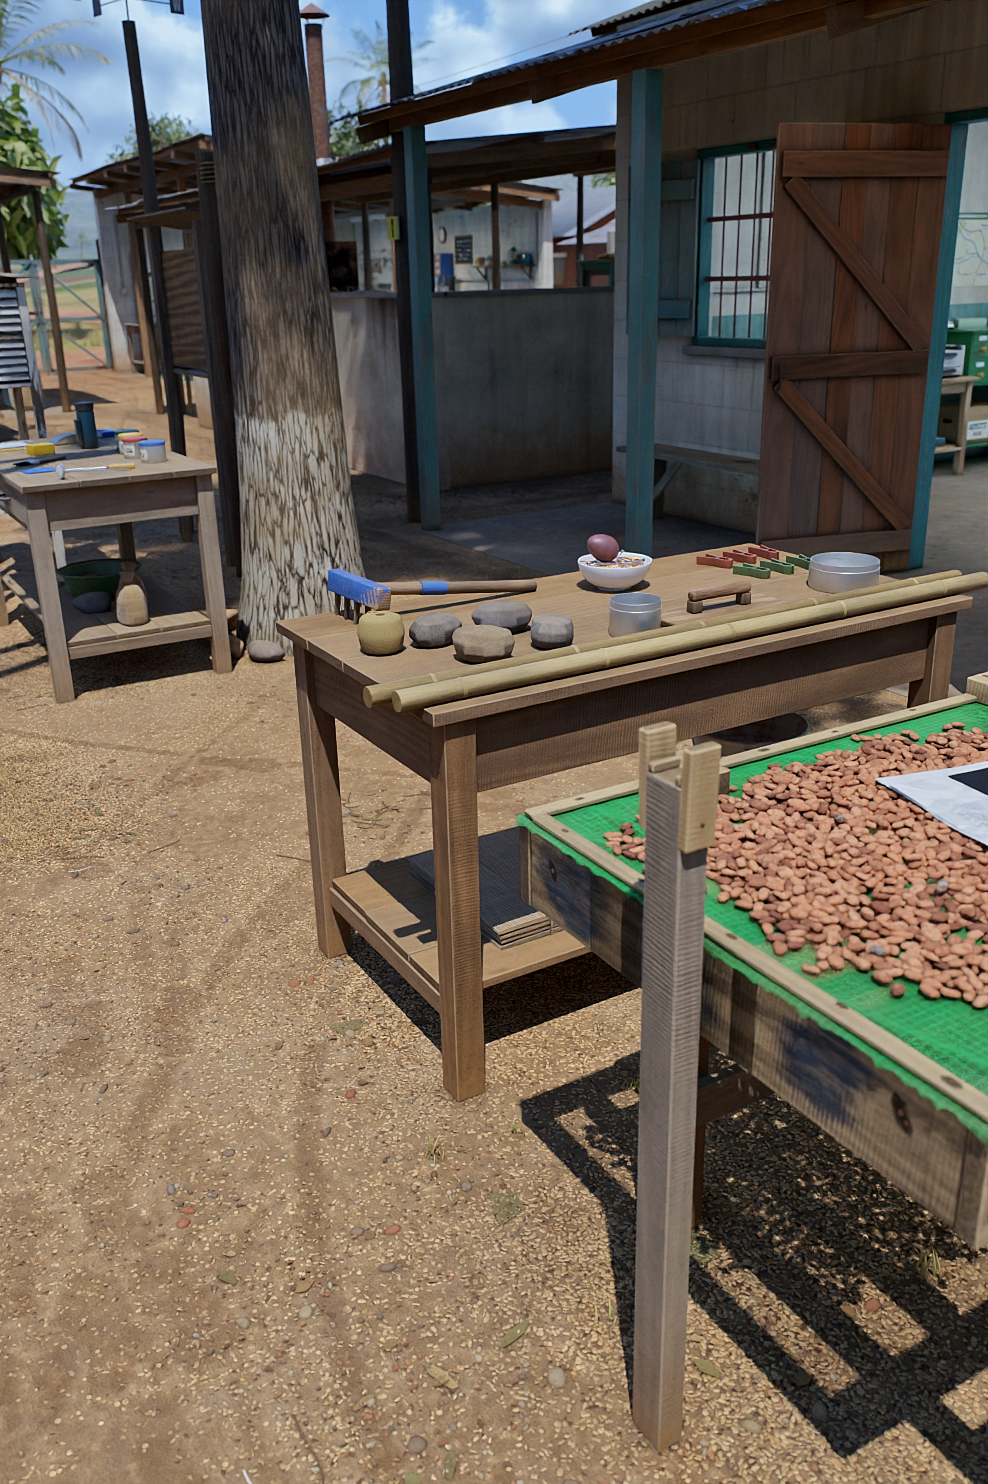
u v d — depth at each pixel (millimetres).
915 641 2585
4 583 5533
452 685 2024
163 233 20936
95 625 4700
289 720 4287
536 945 2426
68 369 21092
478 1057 2278
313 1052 2446
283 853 3296
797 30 4243
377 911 2569
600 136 8642
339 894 2692
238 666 4900
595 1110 2256
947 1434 1615
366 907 2589
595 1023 2516
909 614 2502
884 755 1852
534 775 2169
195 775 3831
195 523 7813
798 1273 1879
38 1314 1840
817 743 1942
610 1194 2050
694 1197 1950
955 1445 1599
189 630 4711
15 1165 2153
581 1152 2149
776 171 5256
